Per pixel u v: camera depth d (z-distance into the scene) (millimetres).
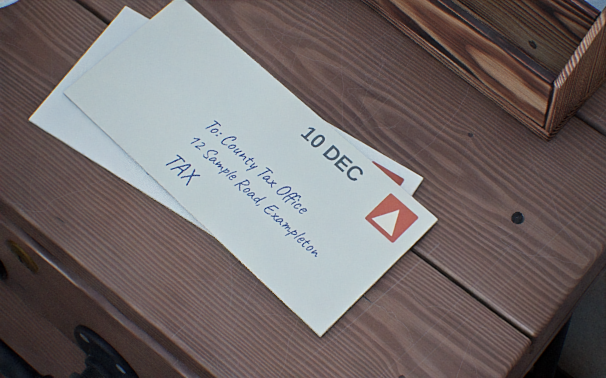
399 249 849
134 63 921
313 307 832
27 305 1521
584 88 879
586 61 846
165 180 877
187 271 851
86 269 856
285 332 830
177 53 924
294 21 941
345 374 816
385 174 875
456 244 856
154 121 898
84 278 875
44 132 902
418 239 853
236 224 860
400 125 898
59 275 898
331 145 886
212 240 861
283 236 855
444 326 829
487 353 820
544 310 833
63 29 942
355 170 877
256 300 840
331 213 862
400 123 899
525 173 879
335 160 881
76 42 936
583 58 837
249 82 911
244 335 829
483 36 859
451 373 814
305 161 881
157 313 838
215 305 840
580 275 844
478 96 908
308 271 843
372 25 937
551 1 853
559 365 1521
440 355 820
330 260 847
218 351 825
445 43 899
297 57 926
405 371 816
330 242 853
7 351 962
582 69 850
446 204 869
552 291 839
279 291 837
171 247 859
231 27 940
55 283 923
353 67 921
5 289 1531
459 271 847
